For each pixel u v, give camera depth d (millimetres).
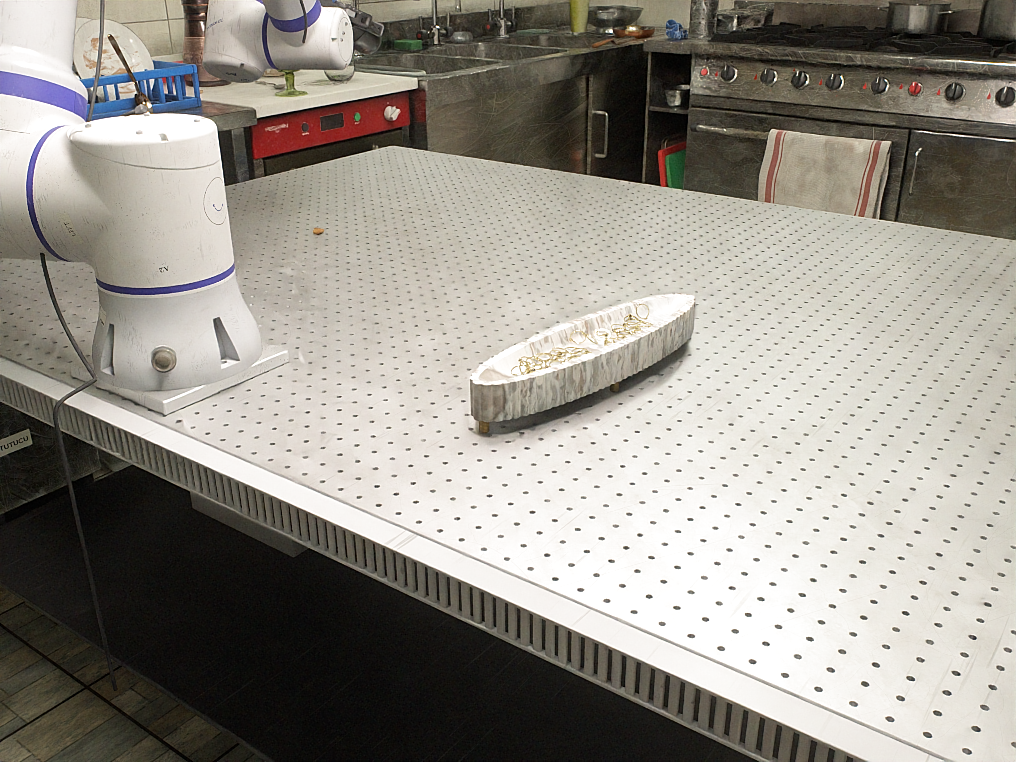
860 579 831
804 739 681
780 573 839
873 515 921
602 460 1025
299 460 1022
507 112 3282
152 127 1093
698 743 1361
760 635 766
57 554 1781
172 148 1060
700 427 1089
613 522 912
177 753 1660
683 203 1964
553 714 1413
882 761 654
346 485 976
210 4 1664
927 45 3290
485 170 2241
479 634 1574
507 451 1037
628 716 1408
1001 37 3318
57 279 1556
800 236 1751
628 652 753
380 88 2775
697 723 740
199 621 1607
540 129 3458
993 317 1384
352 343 1310
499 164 2297
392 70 3110
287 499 958
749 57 3434
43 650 1897
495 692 1454
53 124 1131
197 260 1119
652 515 923
